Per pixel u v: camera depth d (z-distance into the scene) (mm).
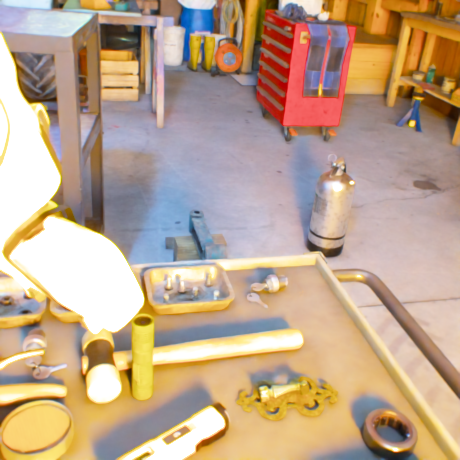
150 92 5068
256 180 3432
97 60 2083
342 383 721
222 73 6141
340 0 7189
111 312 400
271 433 636
